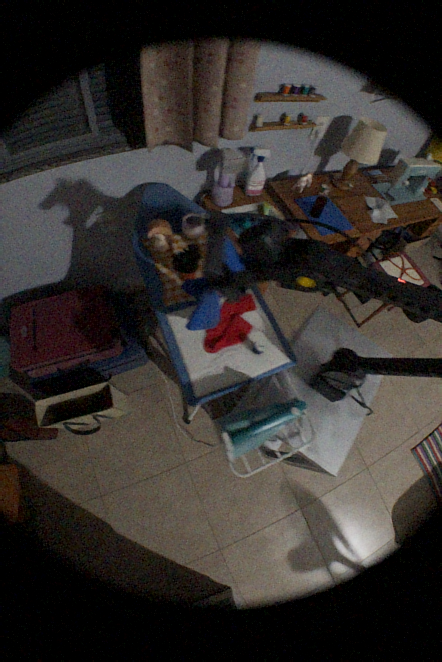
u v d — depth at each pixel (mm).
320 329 882
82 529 1166
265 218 401
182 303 815
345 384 668
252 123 1021
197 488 1315
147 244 904
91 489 1259
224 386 712
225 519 1259
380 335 1821
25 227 1032
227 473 1361
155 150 985
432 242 2263
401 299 383
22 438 1225
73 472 1285
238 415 653
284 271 417
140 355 1401
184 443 1409
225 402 1526
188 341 760
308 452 707
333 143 1277
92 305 1215
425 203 1374
